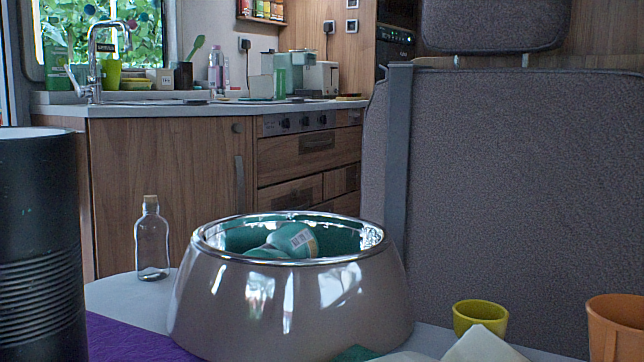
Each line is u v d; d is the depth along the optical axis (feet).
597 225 2.907
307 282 1.490
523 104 3.005
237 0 8.072
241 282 1.504
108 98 5.893
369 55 8.289
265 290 1.483
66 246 1.172
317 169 7.065
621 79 2.769
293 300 1.475
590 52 3.189
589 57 3.094
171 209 5.540
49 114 5.313
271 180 6.182
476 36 3.096
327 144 6.998
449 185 3.279
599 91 2.812
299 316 1.469
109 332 1.685
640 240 2.816
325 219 2.089
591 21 3.164
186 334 1.571
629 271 2.862
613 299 1.379
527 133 3.016
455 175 3.252
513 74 3.033
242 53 8.292
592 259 2.943
